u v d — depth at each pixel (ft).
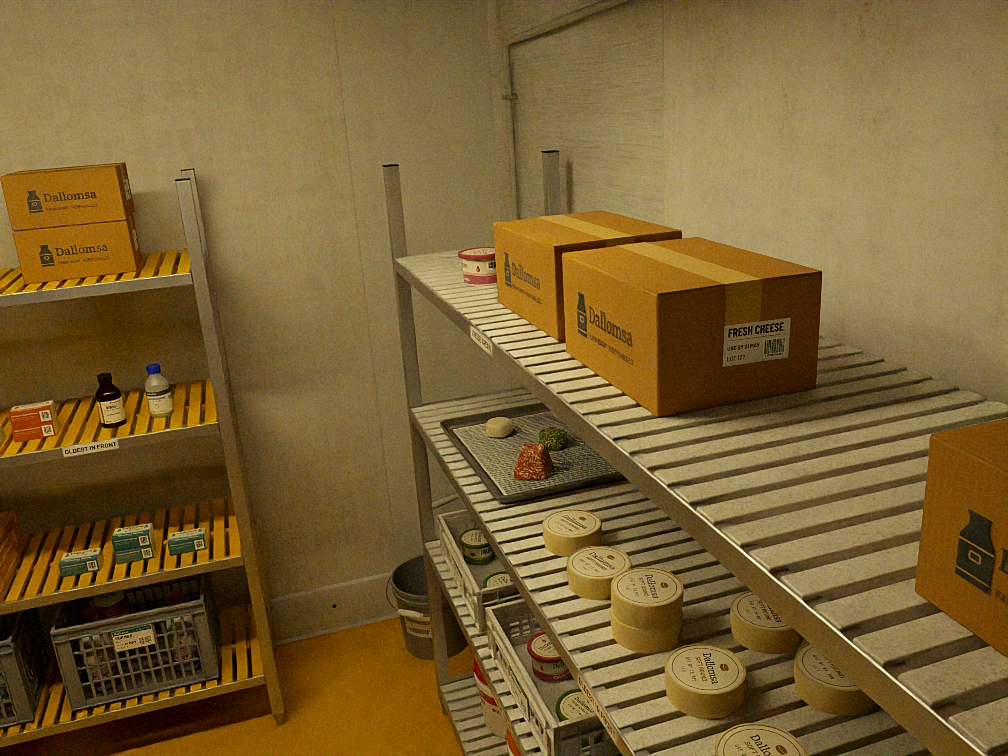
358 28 8.210
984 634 1.887
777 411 3.276
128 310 8.288
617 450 3.087
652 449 3.034
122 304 8.256
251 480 9.162
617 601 4.005
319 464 9.350
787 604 2.172
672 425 3.209
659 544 4.940
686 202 5.581
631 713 3.625
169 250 8.058
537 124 7.969
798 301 3.325
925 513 2.012
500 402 7.354
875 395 3.371
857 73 3.916
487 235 9.204
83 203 6.809
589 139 6.896
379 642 9.640
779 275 3.288
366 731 8.288
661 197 5.895
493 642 5.989
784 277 3.280
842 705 3.508
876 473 2.723
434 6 8.368
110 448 7.136
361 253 8.841
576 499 5.541
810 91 4.246
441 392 9.557
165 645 8.653
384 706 8.616
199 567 7.679
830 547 2.318
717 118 5.079
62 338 8.174
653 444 3.051
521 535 5.137
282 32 8.013
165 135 7.953
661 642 3.980
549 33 7.349
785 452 2.917
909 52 3.604
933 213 3.618
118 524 8.487
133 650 8.603
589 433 3.330
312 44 8.124
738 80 4.815
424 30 8.404
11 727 7.662
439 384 9.522
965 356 3.573
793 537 2.420
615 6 6.102
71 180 6.737
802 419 3.207
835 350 3.943
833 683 3.534
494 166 9.012
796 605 2.133
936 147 3.547
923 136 3.604
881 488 2.665
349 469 9.476
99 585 7.440
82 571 7.597
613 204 6.655
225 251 8.414
